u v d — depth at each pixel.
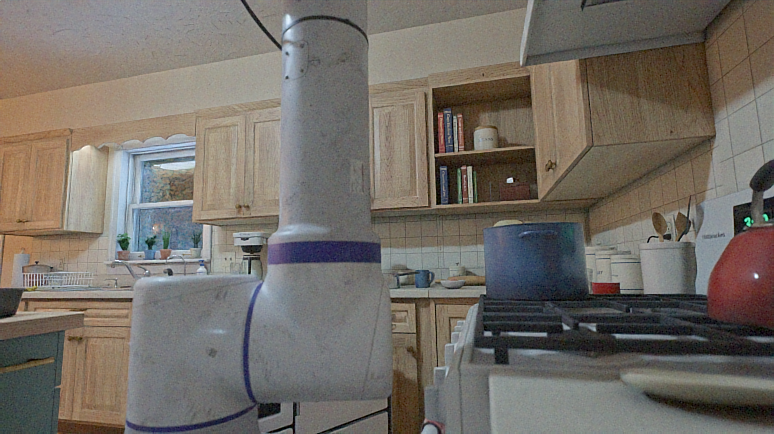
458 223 2.558
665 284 1.089
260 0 2.495
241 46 3.002
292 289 0.474
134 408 0.458
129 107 3.395
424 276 2.162
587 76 1.164
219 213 2.642
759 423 0.270
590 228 2.335
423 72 2.747
